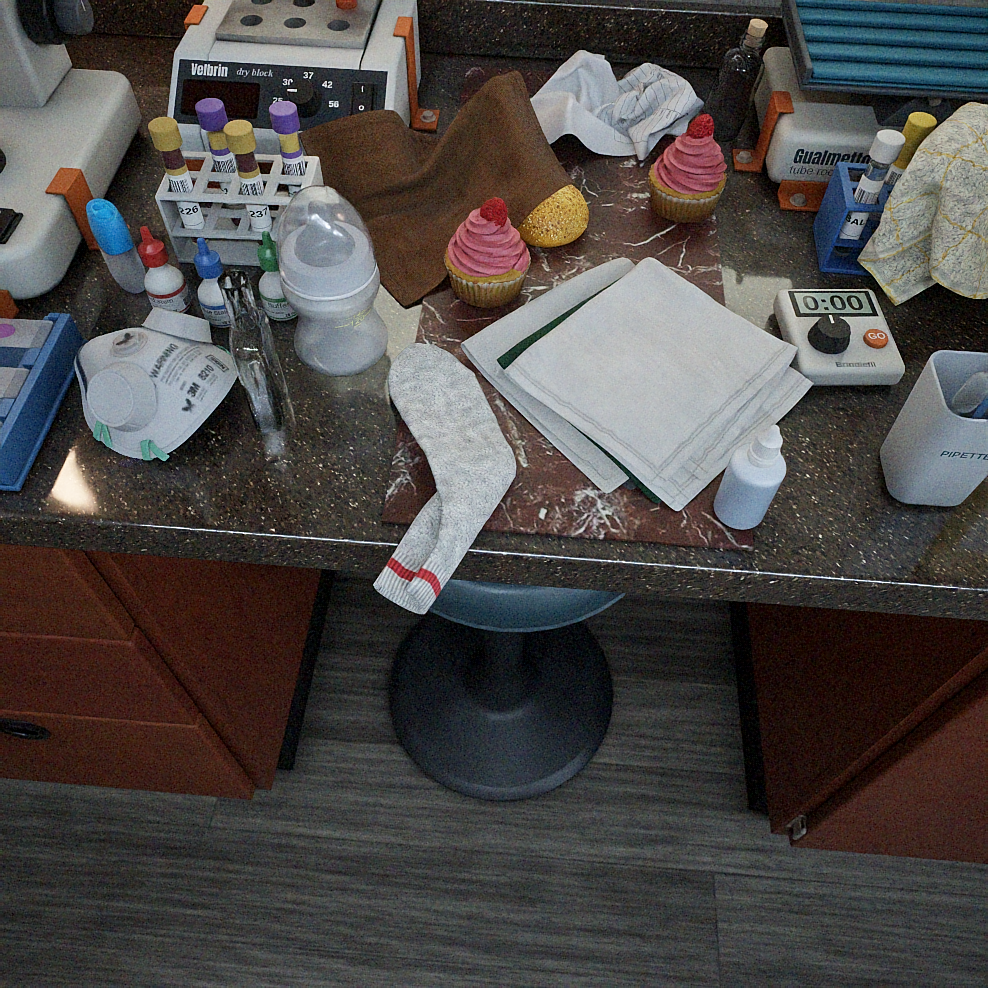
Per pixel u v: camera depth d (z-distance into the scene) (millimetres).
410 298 658
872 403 605
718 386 587
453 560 505
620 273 657
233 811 1300
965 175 573
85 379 575
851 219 656
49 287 643
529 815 1304
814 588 529
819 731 1042
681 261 687
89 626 749
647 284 636
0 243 610
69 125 699
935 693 771
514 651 1240
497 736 1337
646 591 549
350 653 1455
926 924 1225
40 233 622
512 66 865
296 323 642
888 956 1200
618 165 763
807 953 1200
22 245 612
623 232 708
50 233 630
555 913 1225
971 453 500
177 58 705
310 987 1166
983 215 587
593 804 1315
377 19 743
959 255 603
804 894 1245
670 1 831
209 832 1281
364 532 534
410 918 1218
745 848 1281
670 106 750
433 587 496
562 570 536
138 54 866
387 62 701
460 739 1339
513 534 535
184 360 555
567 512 542
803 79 669
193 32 724
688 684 1432
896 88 672
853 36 704
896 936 1215
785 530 541
